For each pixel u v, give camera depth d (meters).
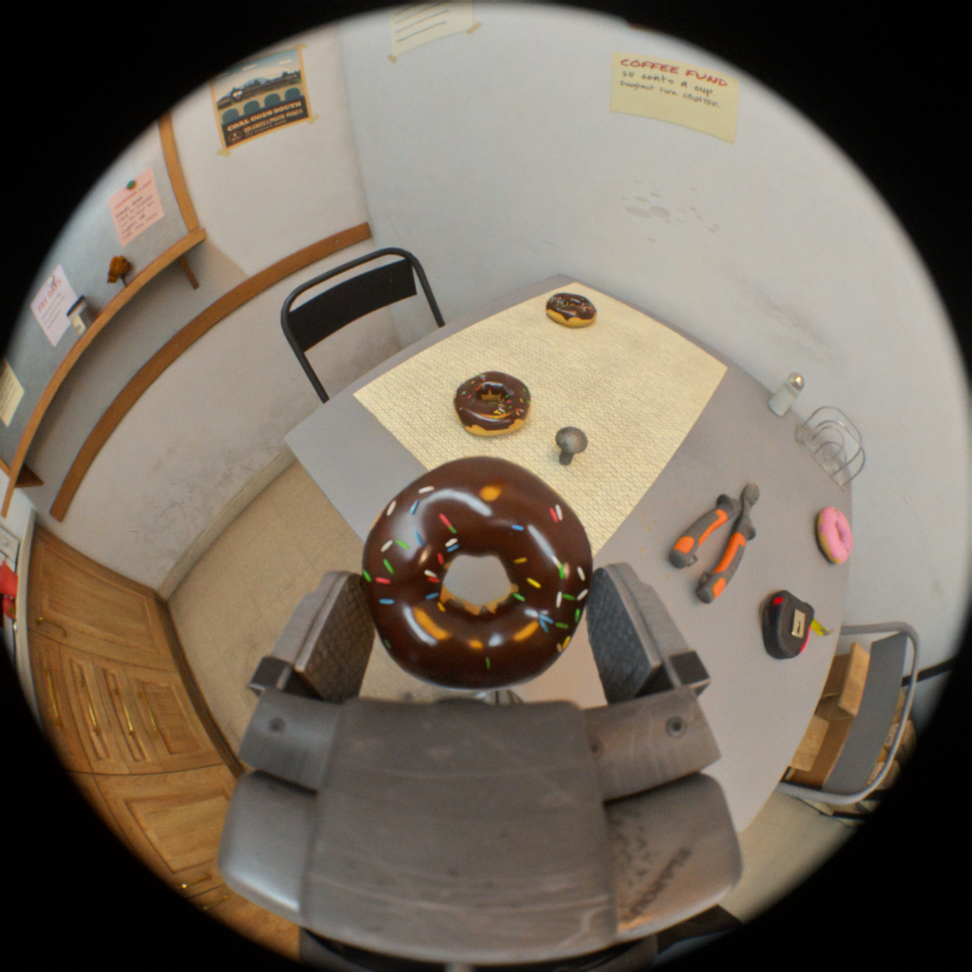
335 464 0.326
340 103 0.293
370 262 0.925
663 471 0.308
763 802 0.110
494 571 0.266
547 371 0.378
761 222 0.194
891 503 0.218
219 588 0.974
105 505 0.522
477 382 0.327
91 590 0.422
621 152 0.252
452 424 0.339
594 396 0.356
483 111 0.281
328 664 0.075
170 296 0.437
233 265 0.550
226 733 0.680
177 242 0.329
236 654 0.849
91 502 0.455
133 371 0.457
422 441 0.330
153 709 0.426
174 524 0.862
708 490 0.294
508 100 0.236
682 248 0.341
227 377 0.789
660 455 0.312
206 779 0.399
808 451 0.315
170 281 0.405
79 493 0.392
